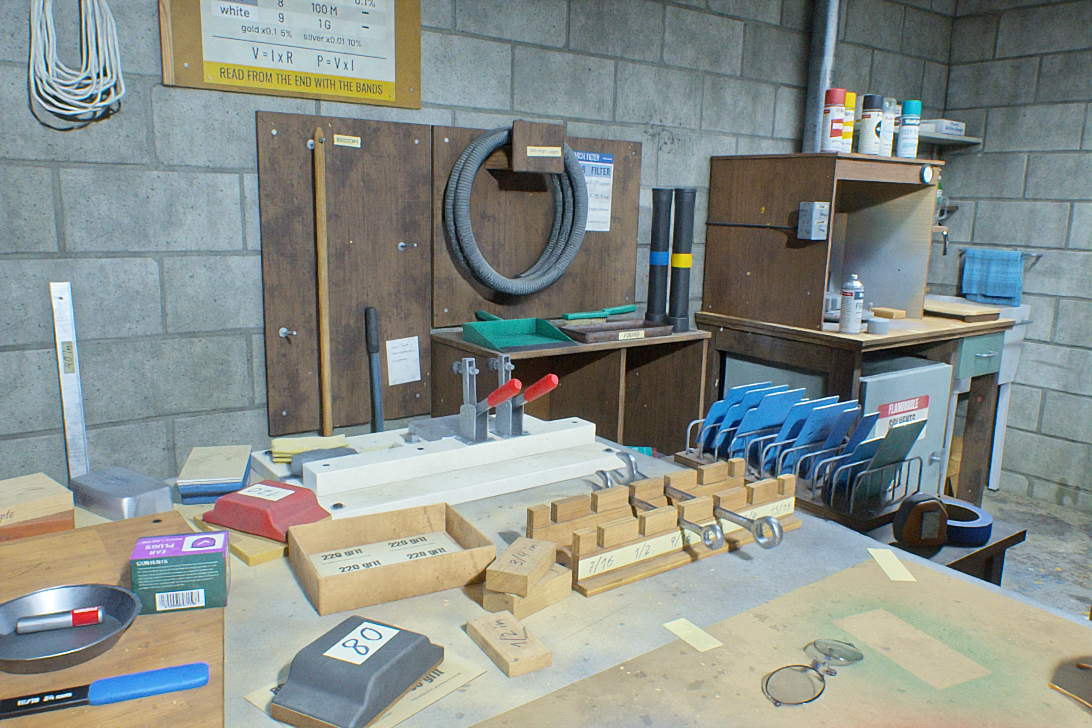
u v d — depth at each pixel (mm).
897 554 871
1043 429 3709
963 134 3768
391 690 579
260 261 2165
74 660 588
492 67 2468
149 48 1929
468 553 768
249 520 835
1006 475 3857
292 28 2101
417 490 961
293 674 579
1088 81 3438
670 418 2830
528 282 2495
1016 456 3814
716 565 833
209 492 937
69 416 1924
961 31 3829
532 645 650
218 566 676
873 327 2713
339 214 2247
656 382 2868
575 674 635
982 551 1179
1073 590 2863
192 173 2031
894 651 680
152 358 2049
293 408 2265
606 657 660
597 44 2679
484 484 994
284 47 2097
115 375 2007
